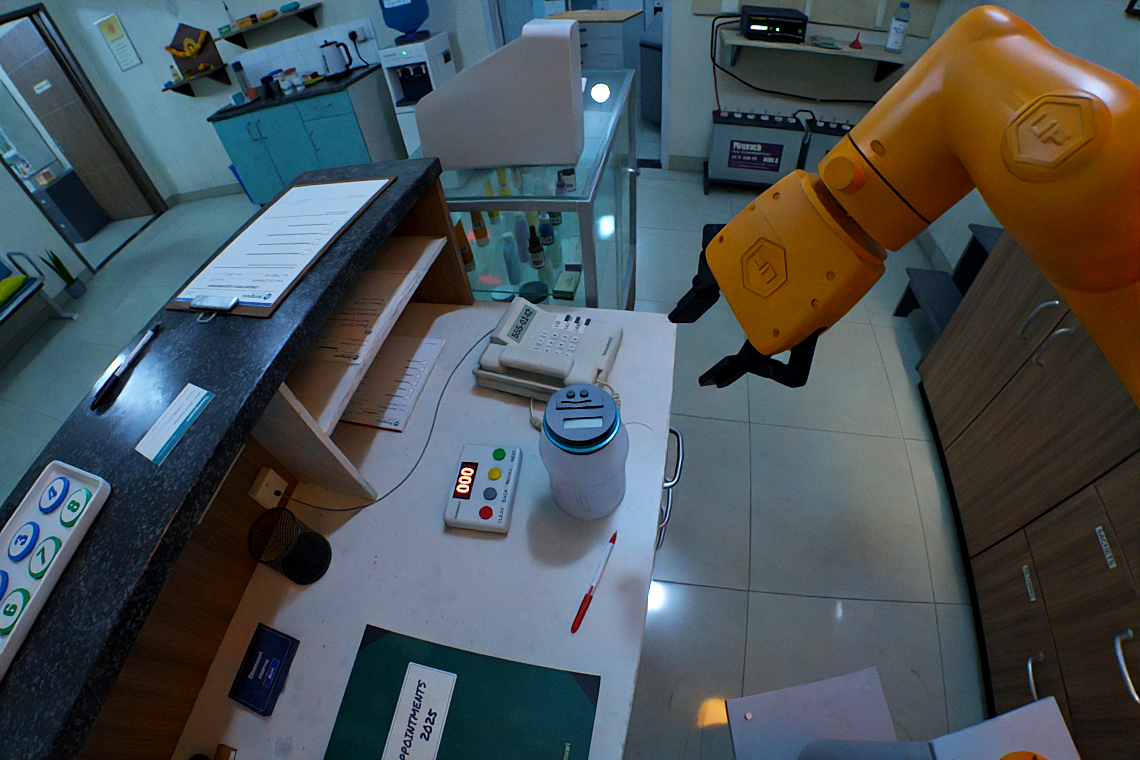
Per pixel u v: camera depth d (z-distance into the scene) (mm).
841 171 214
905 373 1619
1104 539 629
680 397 1674
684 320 399
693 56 2238
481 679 487
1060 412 798
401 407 779
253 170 2881
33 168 3385
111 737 363
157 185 3637
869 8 1762
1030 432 894
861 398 1573
